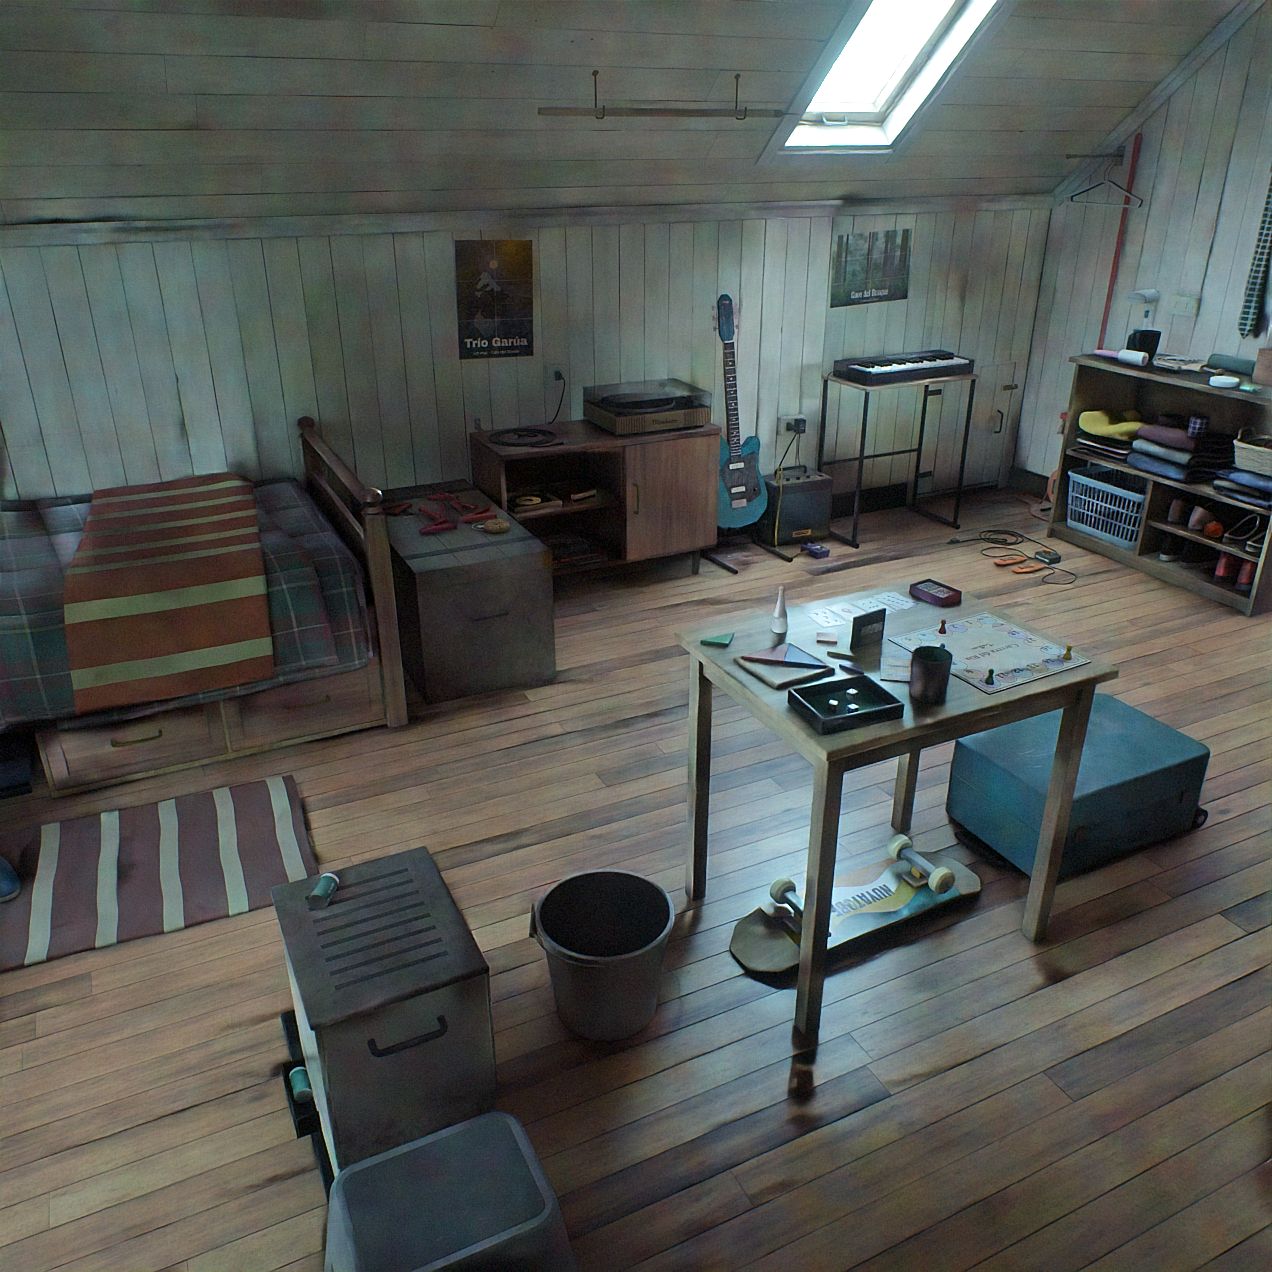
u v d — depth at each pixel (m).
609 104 3.493
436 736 3.200
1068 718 2.148
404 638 3.504
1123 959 2.320
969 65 3.840
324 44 2.940
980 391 5.162
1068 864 2.545
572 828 2.769
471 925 2.428
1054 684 2.029
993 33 3.716
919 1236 1.735
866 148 4.145
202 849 2.682
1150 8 3.867
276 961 2.323
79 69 2.783
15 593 2.718
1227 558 4.076
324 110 3.157
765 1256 1.705
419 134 3.364
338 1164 1.697
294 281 3.615
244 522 3.201
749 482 4.518
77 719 2.777
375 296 3.750
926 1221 1.760
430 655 3.313
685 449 4.081
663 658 3.678
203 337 3.556
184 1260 1.703
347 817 2.817
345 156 3.357
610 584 4.294
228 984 2.260
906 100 4.045
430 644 3.298
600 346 4.197
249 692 2.970
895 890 2.469
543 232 3.928
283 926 1.761
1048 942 2.370
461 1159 1.615
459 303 3.888
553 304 4.048
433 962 1.682
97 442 3.534
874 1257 1.703
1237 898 2.506
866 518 5.035
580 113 3.328
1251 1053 2.081
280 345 3.672
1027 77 4.030
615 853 2.672
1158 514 4.331
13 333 3.314
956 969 2.294
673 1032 2.134
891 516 5.060
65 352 3.395
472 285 3.884
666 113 3.448
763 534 4.704
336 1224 1.528
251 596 2.874
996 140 4.362
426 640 3.287
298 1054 2.060
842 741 1.839
